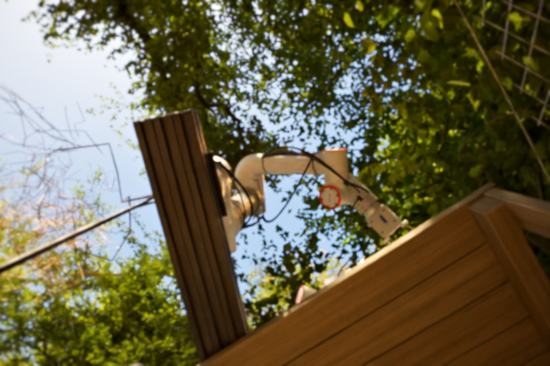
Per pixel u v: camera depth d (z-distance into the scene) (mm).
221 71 4677
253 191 1158
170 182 613
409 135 4094
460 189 1846
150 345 3030
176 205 622
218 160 818
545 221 458
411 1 1429
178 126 592
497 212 536
